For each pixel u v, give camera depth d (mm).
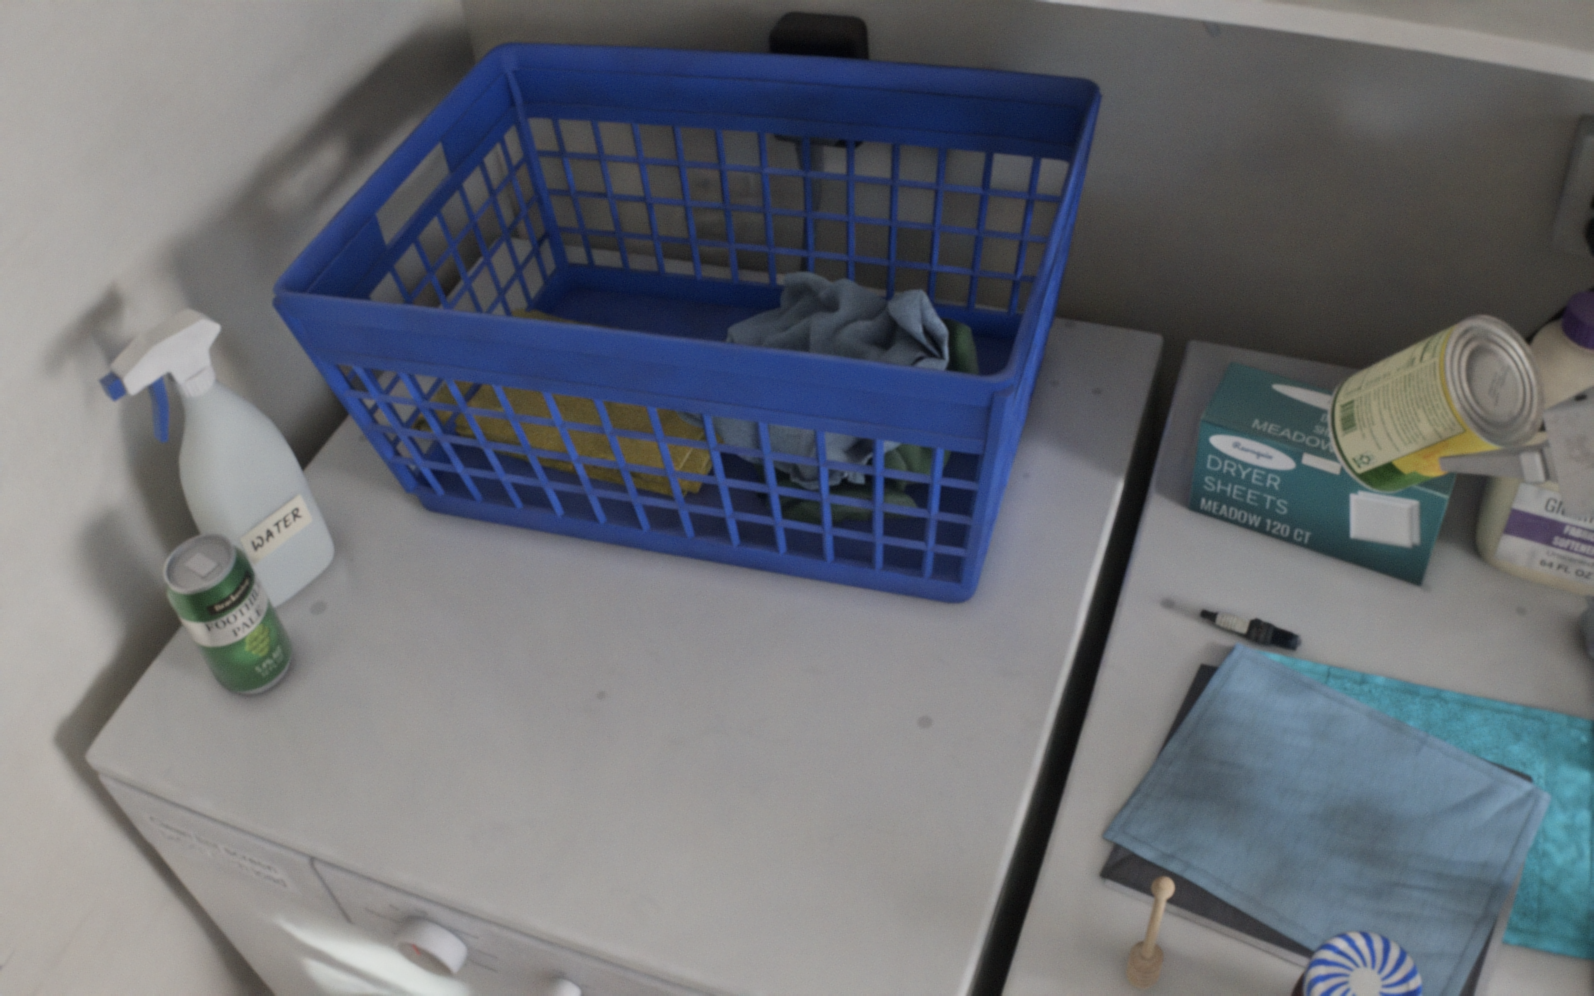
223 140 1101
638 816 934
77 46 930
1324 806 880
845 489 1078
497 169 1511
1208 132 1197
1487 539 1007
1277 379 1044
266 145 1153
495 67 1213
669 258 1528
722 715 988
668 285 1319
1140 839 883
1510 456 659
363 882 942
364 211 1063
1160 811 896
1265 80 1142
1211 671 972
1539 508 956
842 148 1348
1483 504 1012
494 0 1361
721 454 1169
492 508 1121
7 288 919
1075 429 1163
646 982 877
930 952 846
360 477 1199
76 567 1035
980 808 916
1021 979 827
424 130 1126
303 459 1291
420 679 1033
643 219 1501
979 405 853
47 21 898
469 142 1187
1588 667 942
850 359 857
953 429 881
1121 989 815
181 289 1092
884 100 1140
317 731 1005
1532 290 1179
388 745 992
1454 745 905
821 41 1215
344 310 961
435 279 1156
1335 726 923
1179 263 1303
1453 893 824
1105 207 1290
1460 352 707
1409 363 731
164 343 935
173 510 1133
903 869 889
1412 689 941
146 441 1087
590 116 1234
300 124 1189
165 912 1197
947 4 1200
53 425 987
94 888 1103
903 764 946
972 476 1126
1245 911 837
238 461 1010
